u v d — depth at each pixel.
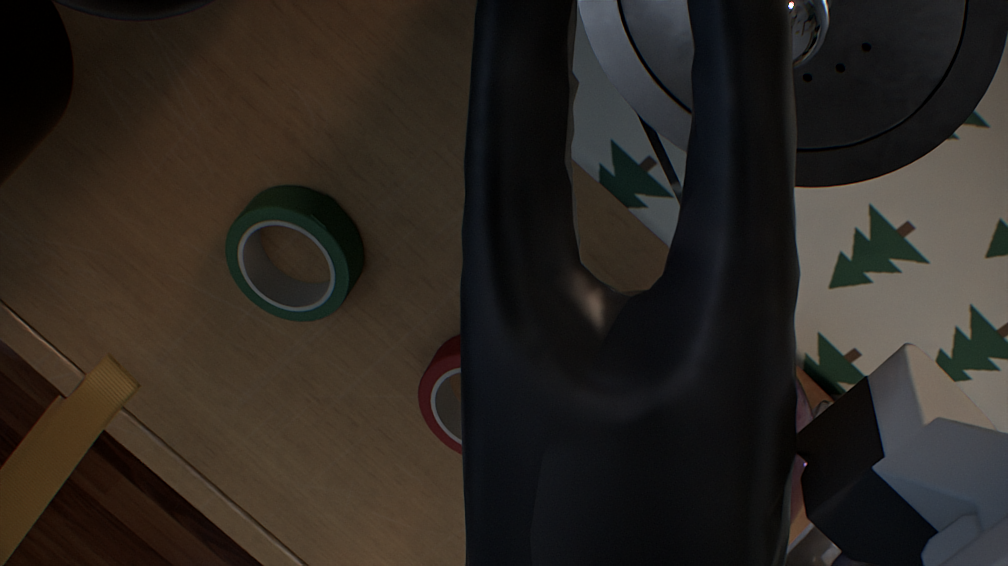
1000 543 0.122
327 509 0.677
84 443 0.567
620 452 0.159
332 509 0.676
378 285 0.601
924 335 0.553
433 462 0.646
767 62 0.143
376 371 0.626
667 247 0.559
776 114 0.145
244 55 0.554
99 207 0.611
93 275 0.633
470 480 0.168
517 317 0.157
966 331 0.547
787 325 0.155
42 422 0.579
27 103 0.548
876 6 0.330
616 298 0.158
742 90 0.143
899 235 0.532
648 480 0.160
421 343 0.612
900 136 0.346
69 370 0.667
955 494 0.145
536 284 0.157
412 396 0.629
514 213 0.154
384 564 0.688
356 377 0.630
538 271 0.156
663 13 0.344
